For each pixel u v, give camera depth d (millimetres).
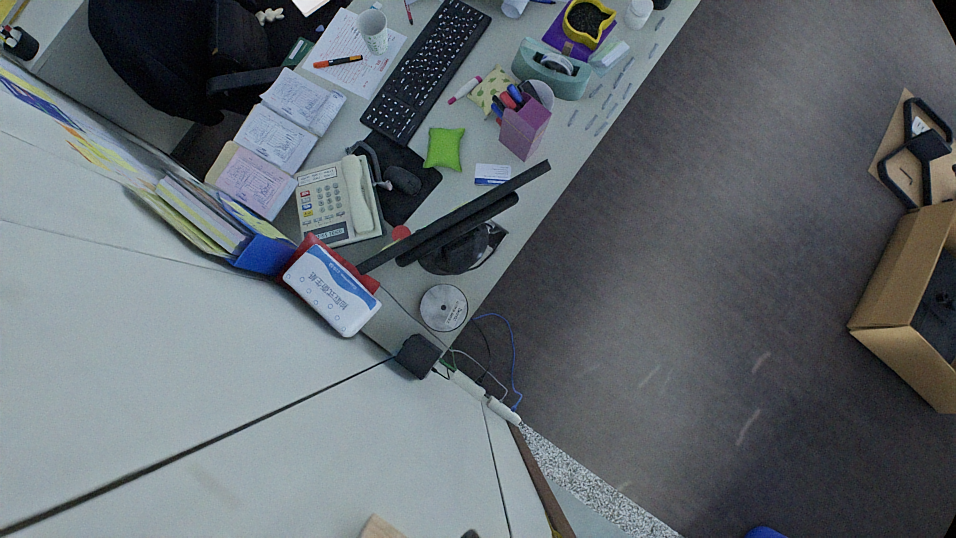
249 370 500
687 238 1944
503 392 1890
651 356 1898
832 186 1961
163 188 860
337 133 1233
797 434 1859
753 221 1948
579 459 1862
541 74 1173
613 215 1956
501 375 1897
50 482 194
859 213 1948
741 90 2007
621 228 1950
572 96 1210
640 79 1241
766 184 1964
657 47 1250
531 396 1888
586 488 1850
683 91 2007
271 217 1138
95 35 1051
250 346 570
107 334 355
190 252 776
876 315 1734
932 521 1801
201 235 837
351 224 1104
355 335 1134
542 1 1257
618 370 1894
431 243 846
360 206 1078
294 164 1205
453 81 1244
